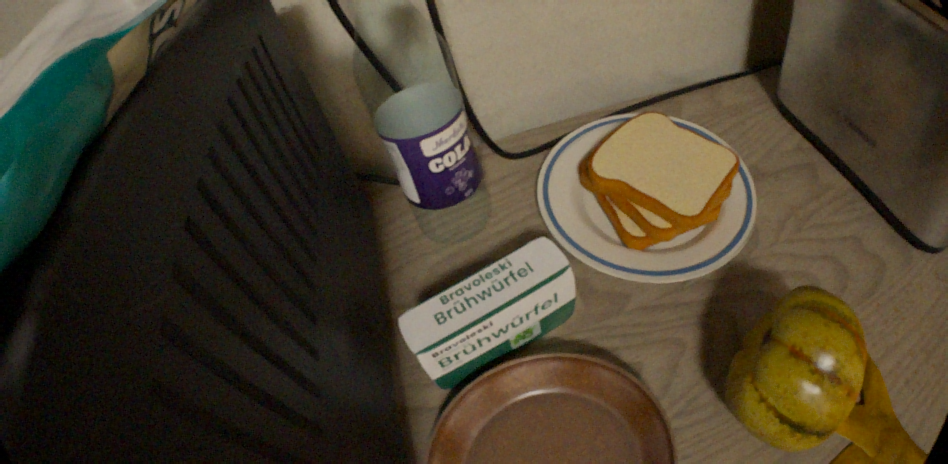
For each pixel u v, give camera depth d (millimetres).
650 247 328
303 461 135
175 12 95
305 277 200
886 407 186
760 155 367
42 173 52
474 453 258
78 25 71
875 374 201
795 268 286
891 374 202
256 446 112
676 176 311
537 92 452
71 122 58
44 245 62
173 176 116
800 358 171
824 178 330
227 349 119
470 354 275
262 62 216
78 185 75
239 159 166
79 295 67
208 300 117
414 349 255
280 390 142
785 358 176
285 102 240
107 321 73
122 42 73
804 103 346
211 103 151
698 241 311
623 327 297
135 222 93
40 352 51
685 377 261
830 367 160
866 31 233
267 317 152
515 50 412
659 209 301
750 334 236
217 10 168
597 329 301
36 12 232
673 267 299
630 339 290
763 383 182
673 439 216
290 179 219
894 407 186
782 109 387
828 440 197
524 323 281
